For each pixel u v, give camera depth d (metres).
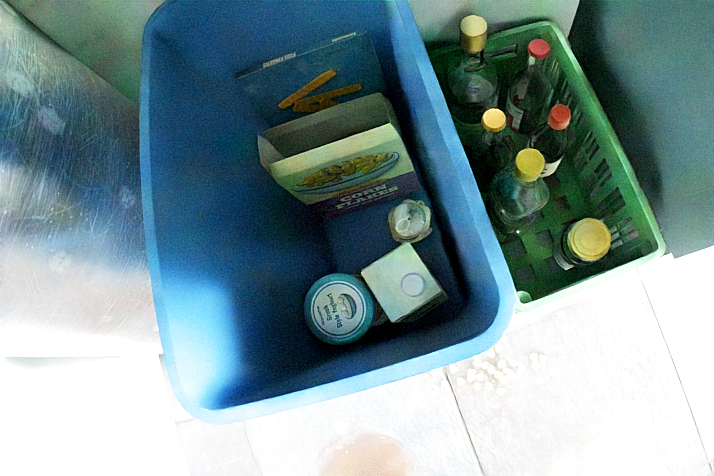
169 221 0.300
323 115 0.516
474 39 0.479
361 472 0.580
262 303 0.407
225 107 0.471
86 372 0.449
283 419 0.605
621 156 0.547
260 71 0.470
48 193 0.212
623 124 0.645
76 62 0.276
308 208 0.664
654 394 0.623
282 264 0.492
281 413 0.608
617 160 0.553
